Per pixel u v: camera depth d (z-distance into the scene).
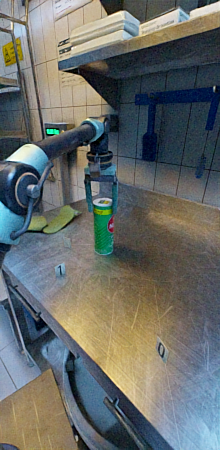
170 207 0.907
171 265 0.603
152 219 0.893
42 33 1.132
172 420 0.287
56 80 1.178
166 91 0.767
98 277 0.551
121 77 0.869
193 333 0.406
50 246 0.685
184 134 0.784
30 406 0.433
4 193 0.205
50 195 1.670
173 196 0.887
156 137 0.820
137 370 0.343
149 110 0.786
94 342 0.386
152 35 0.507
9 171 0.208
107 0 0.742
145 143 0.855
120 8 0.792
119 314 0.445
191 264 0.609
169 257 0.639
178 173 0.854
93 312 0.448
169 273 0.570
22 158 0.240
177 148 0.821
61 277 0.549
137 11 0.758
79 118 1.150
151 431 0.291
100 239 0.622
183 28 0.458
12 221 0.217
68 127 1.140
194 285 0.529
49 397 0.447
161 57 0.686
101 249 0.638
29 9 1.141
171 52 0.638
